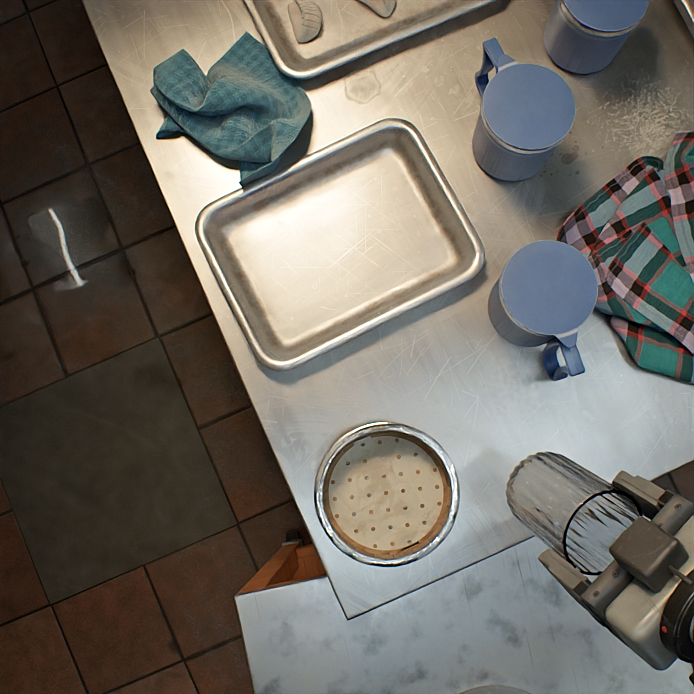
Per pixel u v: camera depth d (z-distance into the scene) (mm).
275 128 803
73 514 1617
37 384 1655
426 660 916
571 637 917
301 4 839
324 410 809
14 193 1711
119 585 1598
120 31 867
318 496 741
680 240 809
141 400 1647
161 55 863
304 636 921
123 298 1676
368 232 832
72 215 1702
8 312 1677
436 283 807
